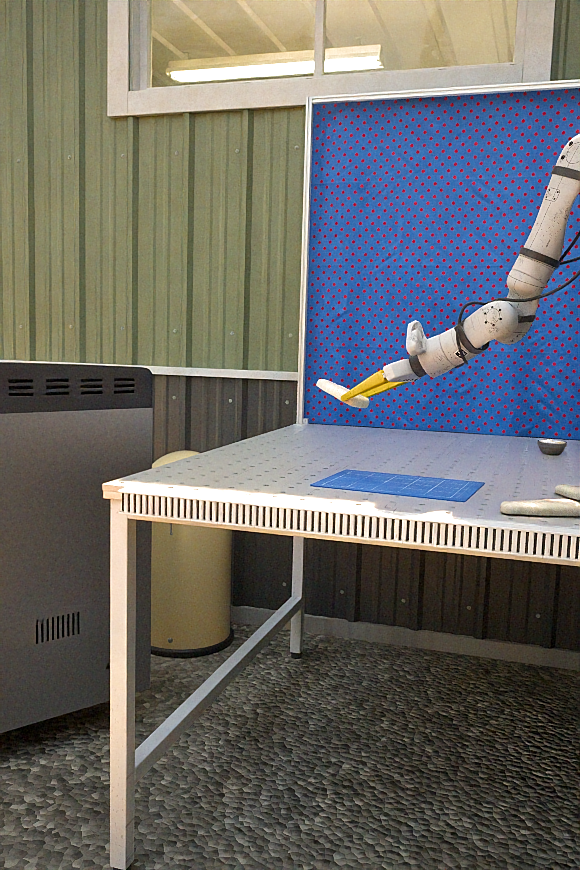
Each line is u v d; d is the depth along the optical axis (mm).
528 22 2550
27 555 1978
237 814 1849
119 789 1595
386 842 1762
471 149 2471
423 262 2544
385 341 2617
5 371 1891
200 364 3044
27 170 3154
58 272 3180
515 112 2414
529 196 2426
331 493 1491
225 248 2962
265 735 2220
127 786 1596
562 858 1725
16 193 3201
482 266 2501
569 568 2721
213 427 3056
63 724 2249
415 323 1584
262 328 2950
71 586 2065
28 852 1693
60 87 3089
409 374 1595
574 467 1898
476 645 2822
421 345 1564
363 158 2567
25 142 3143
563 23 2542
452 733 2262
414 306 2567
